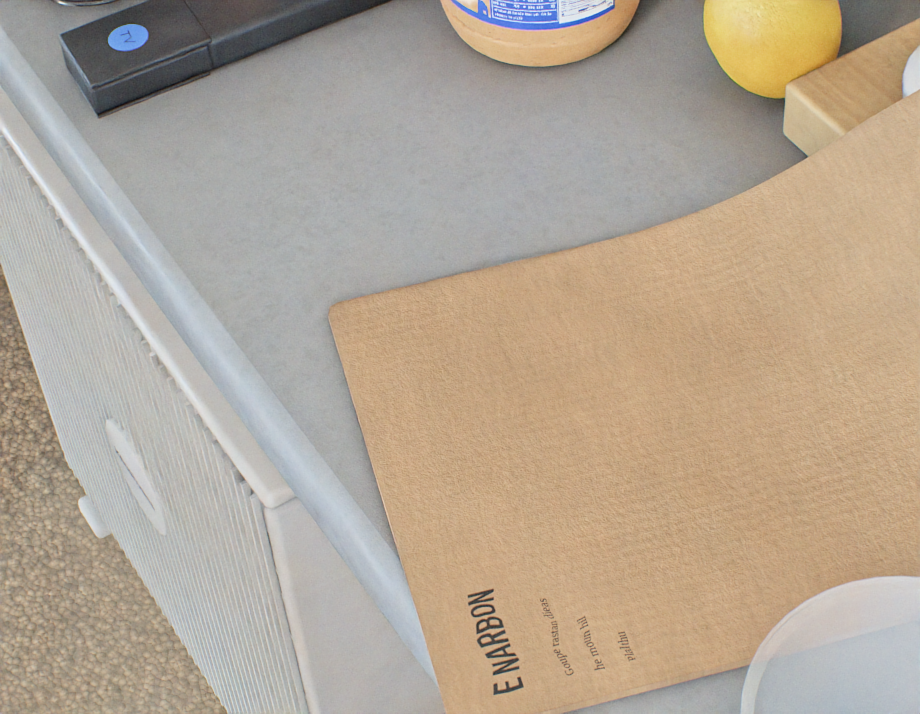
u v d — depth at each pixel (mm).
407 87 957
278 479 1093
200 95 963
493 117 940
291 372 847
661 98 942
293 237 898
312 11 976
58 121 959
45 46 994
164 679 1625
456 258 884
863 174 855
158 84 960
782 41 886
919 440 792
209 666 1547
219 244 898
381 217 902
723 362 831
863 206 850
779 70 896
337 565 1157
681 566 768
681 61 958
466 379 833
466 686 739
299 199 913
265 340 859
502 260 881
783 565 765
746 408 815
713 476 794
